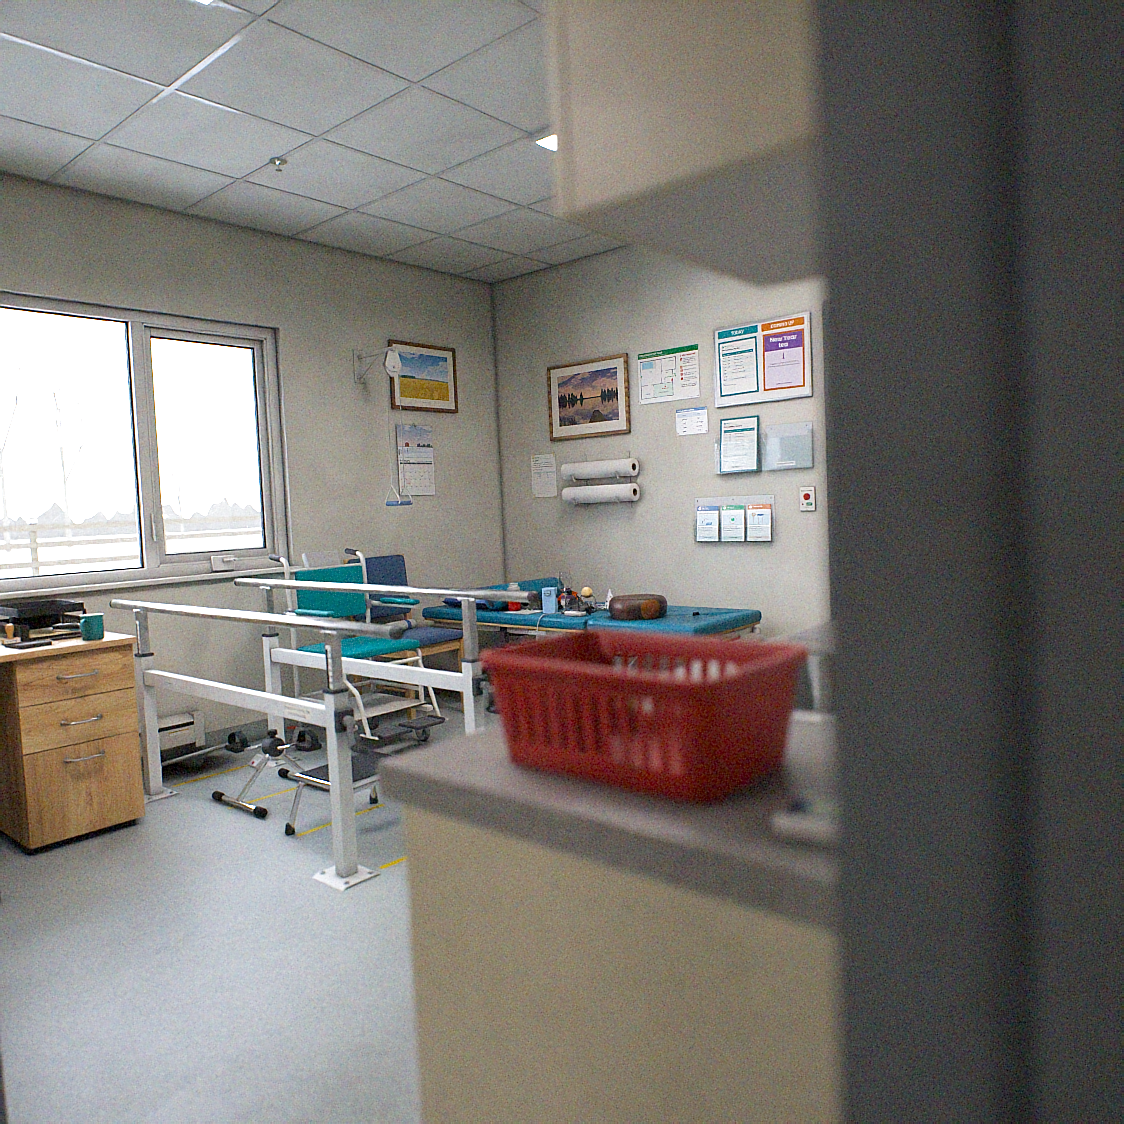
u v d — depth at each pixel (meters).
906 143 0.367
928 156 0.361
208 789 3.767
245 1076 1.810
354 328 5.043
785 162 0.633
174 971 2.248
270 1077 1.804
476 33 2.762
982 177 0.349
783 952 0.646
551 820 0.792
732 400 4.748
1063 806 0.332
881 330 0.380
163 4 2.521
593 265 5.320
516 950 0.834
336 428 4.952
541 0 2.594
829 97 0.387
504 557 5.996
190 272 4.295
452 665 5.634
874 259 0.379
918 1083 0.392
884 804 0.394
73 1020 2.038
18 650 3.074
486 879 0.855
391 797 0.946
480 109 3.296
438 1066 0.926
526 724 0.898
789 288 4.502
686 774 0.776
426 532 5.464
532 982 0.823
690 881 0.696
